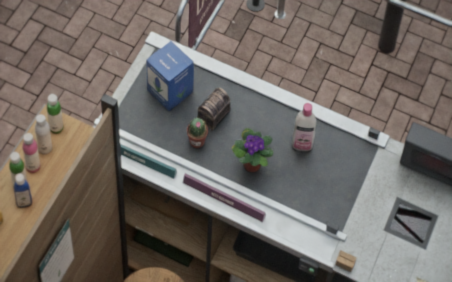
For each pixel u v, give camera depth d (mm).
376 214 4366
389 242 4295
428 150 4356
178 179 4423
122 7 6093
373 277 4203
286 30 6055
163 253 5067
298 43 6006
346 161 4507
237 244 4684
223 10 6116
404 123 5726
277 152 4516
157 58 4523
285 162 4489
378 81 5880
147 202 4791
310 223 4314
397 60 5970
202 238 4732
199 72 4737
